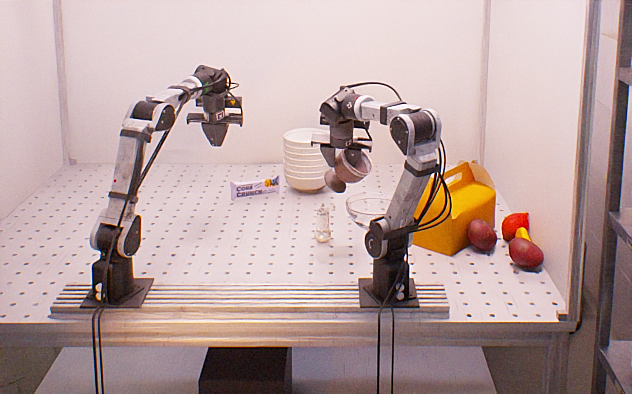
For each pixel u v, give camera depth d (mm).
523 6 2087
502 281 1796
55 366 2474
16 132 2222
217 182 2452
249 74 2579
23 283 1768
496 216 2189
